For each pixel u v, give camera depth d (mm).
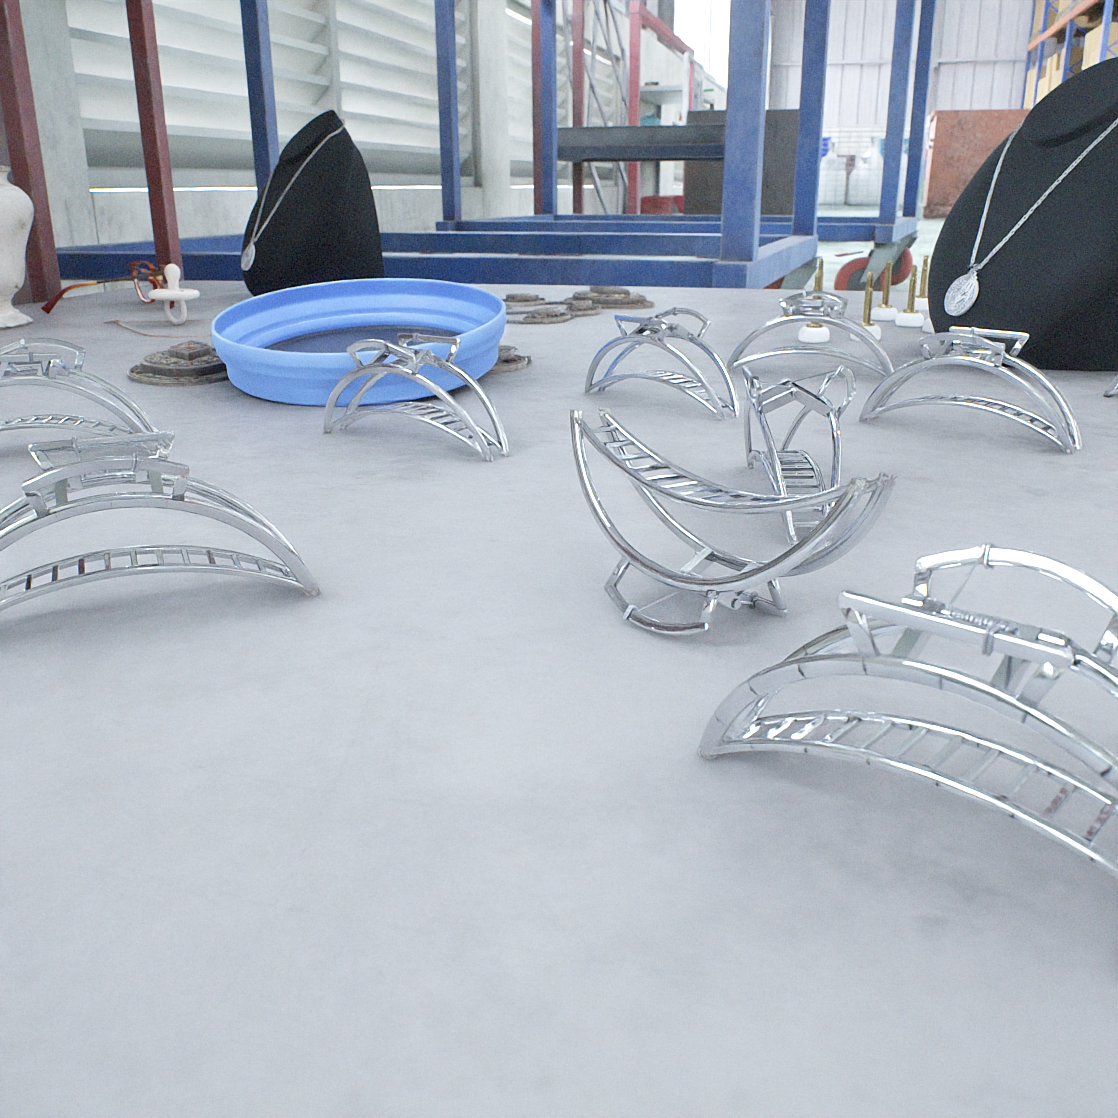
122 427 492
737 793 212
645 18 5191
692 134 3950
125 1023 154
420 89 3995
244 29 2346
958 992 159
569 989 160
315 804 209
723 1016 155
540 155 4041
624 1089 142
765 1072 145
